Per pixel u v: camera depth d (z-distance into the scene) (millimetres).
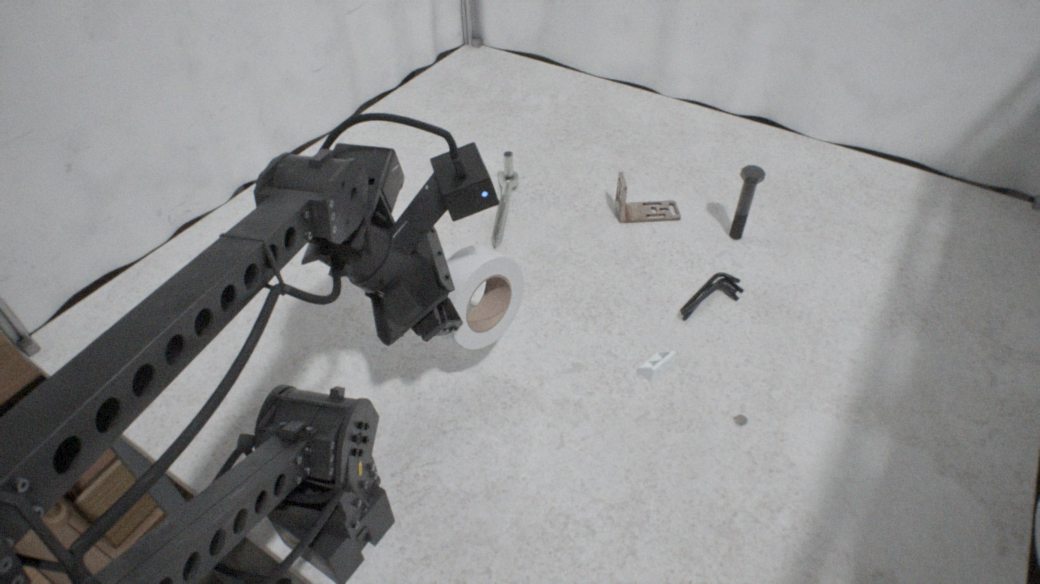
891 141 1156
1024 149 1044
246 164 1126
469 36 1487
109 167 915
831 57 1112
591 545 680
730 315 903
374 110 1309
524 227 1044
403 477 739
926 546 669
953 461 737
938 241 1003
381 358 861
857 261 975
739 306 915
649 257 989
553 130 1244
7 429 290
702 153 1182
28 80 793
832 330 880
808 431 771
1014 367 829
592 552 675
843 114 1160
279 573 468
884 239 1009
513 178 1100
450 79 1394
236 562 1558
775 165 1152
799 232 1024
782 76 1194
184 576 418
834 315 899
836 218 1046
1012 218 1039
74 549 276
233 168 1112
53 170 864
